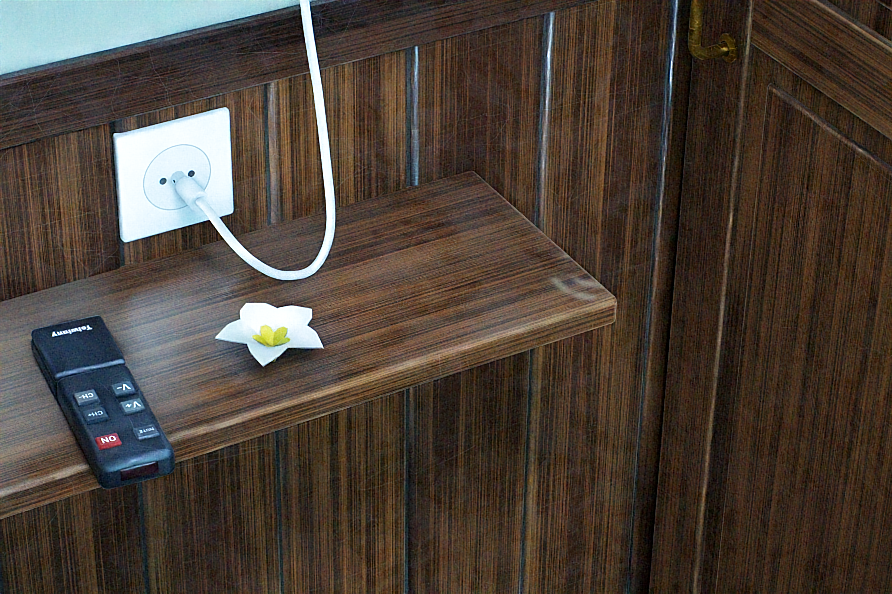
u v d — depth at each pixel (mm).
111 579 1732
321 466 1784
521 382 1849
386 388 1503
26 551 1676
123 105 1519
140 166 1554
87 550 1705
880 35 1528
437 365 1516
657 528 1972
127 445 1391
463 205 1668
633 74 1744
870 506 1682
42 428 1439
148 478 1392
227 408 1459
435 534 1886
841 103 1578
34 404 1460
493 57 1667
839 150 1598
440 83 1654
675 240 1857
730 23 1669
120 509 1702
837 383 1677
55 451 1419
